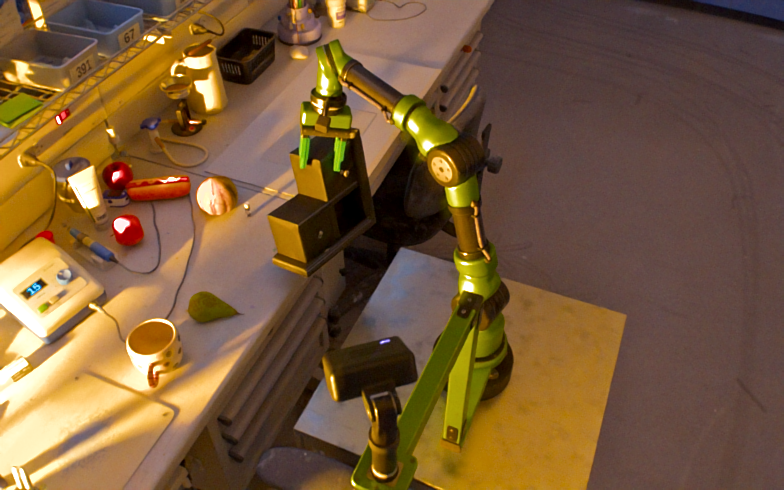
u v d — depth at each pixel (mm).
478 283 1194
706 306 2463
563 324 1497
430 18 2324
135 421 1189
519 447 1282
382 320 1508
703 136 3237
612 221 2802
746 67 3725
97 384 1245
